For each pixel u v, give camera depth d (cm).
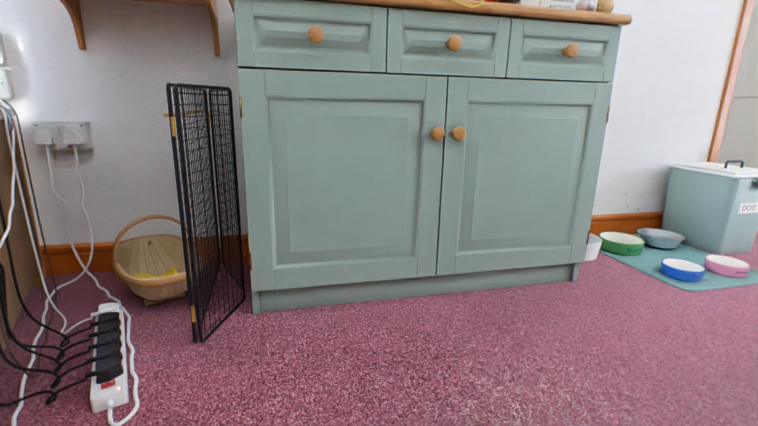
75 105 127.7
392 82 105.9
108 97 129.3
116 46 126.4
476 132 115.7
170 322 109.9
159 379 87.6
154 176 138.5
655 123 184.8
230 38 133.6
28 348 89.5
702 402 84.4
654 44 174.2
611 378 91.2
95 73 126.8
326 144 105.8
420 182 115.2
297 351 98.4
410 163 113.2
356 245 115.1
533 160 122.5
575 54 113.1
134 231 141.3
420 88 108.2
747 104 273.6
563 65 117.0
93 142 131.4
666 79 180.2
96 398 77.5
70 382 86.0
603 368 94.6
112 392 79.1
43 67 123.2
